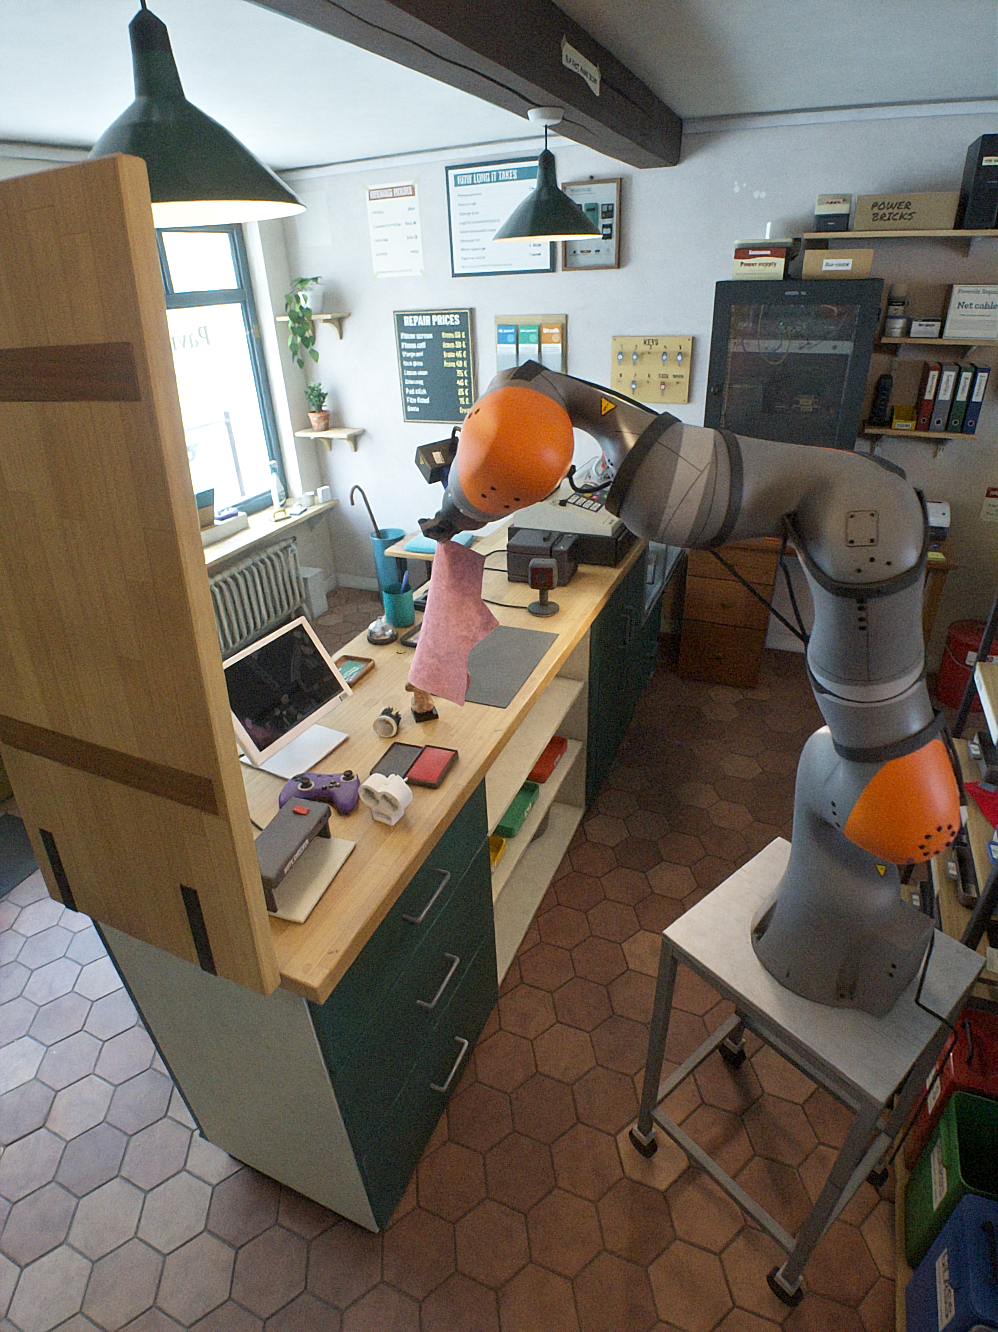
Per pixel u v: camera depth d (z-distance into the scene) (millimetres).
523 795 2127
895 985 1026
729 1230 1447
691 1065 1576
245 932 892
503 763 1883
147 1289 1385
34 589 804
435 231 3387
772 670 3501
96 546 731
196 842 860
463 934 1522
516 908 2122
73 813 960
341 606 4411
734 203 2848
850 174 2645
